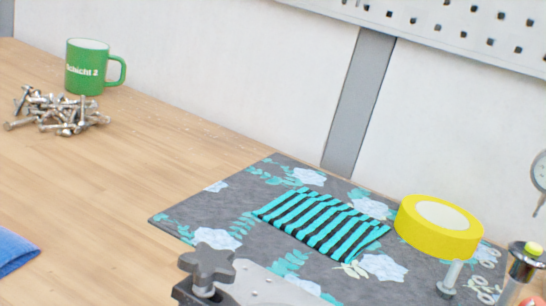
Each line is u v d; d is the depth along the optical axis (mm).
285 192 761
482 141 757
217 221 640
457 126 769
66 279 487
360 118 839
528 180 740
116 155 754
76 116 798
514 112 727
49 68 1053
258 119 936
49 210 586
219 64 947
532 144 726
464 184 785
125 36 1040
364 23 782
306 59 861
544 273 719
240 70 928
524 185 744
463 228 731
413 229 692
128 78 1064
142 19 1008
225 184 740
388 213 775
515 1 678
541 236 750
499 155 751
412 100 792
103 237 562
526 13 675
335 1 795
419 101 787
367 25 780
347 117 850
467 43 719
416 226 688
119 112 916
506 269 705
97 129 825
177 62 993
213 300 376
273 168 833
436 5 726
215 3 919
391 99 807
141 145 807
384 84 807
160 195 675
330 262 613
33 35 1172
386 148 831
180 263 355
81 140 774
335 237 662
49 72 1030
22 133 751
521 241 539
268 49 890
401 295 583
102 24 1062
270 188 762
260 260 583
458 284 633
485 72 732
